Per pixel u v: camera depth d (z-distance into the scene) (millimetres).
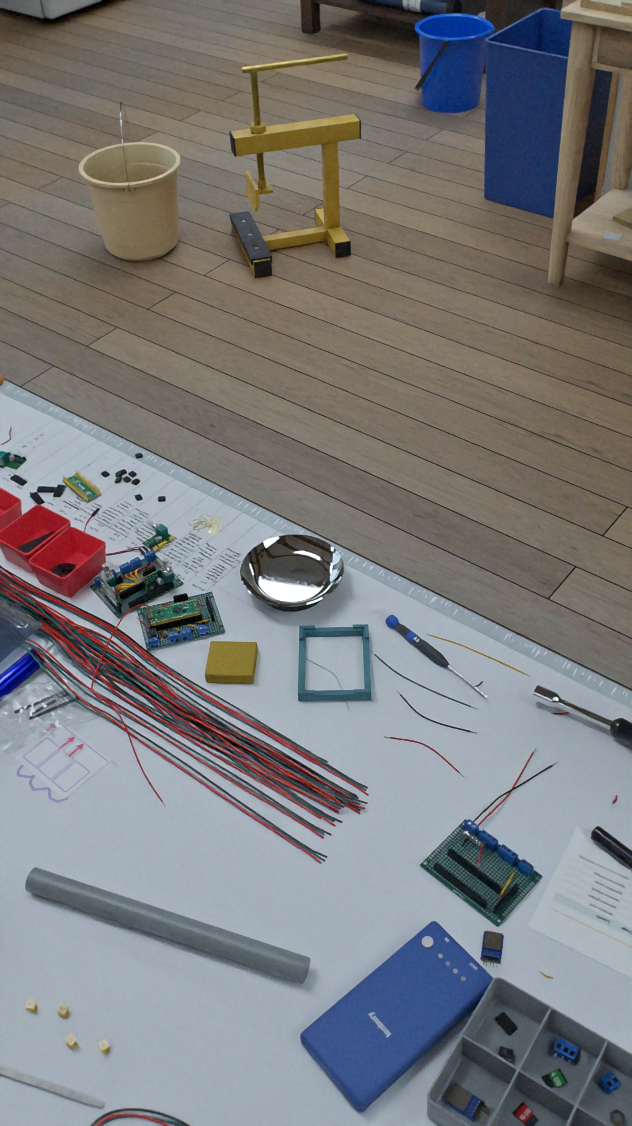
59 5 4814
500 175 3382
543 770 970
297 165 3708
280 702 1039
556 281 3056
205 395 2730
